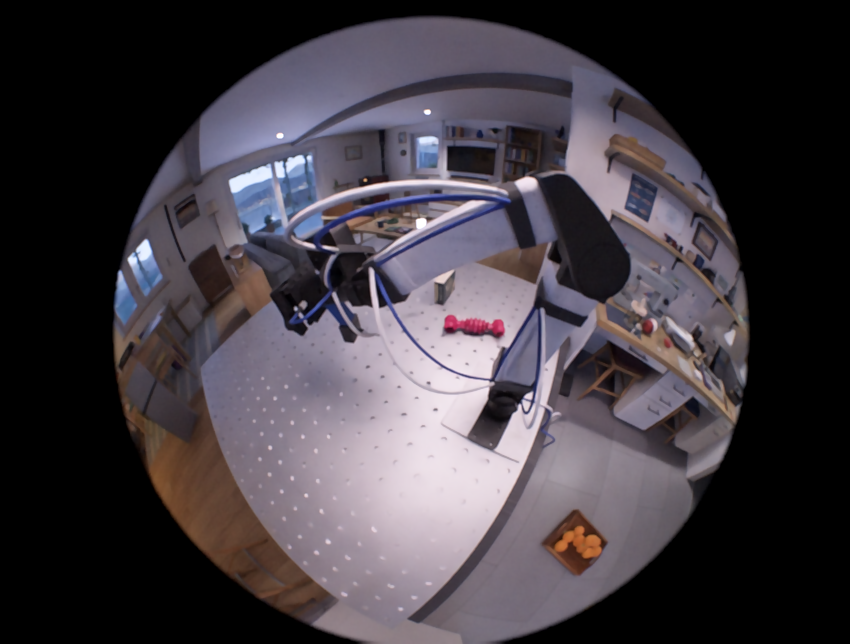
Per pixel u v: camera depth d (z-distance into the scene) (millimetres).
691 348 533
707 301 442
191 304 1596
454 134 2394
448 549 225
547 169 2207
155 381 452
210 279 1836
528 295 742
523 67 377
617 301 806
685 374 458
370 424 414
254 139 1028
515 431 390
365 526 254
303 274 297
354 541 225
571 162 739
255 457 308
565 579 314
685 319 678
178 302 1468
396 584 160
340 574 158
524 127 1707
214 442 812
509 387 296
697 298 522
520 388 293
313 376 492
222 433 321
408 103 1436
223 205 1625
